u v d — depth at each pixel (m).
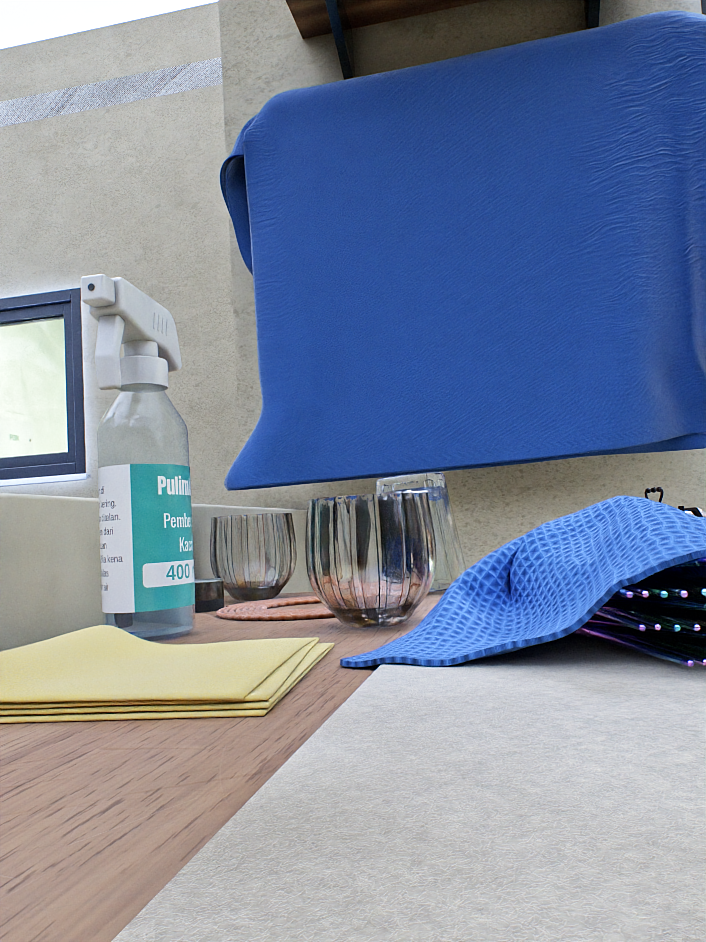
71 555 0.571
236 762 0.203
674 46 1.032
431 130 1.121
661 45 1.038
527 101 1.094
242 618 0.548
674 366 1.035
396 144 1.132
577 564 0.338
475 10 1.233
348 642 0.411
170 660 0.350
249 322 1.284
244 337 1.284
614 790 0.158
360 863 0.130
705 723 0.204
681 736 0.193
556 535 0.380
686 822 0.140
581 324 1.051
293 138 1.175
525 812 0.148
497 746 0.193
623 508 0.353
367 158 1.141
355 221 1.139
